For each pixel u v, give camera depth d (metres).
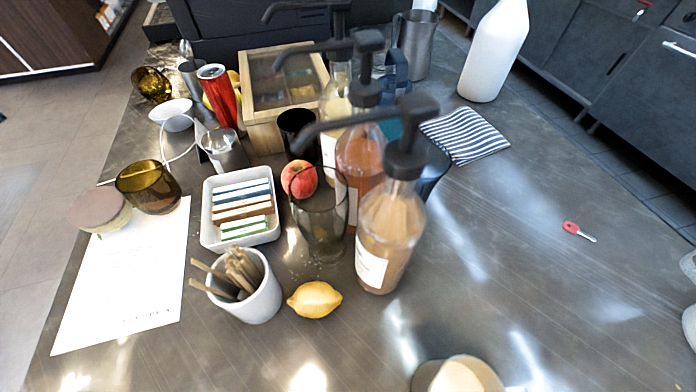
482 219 0.487
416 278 0.423
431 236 0.468
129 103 0.735
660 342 0.363
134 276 0.434
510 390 0.258
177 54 0.905
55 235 1.539
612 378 0.340
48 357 0.367
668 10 1.402
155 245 0.468
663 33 1.428
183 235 0.479
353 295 0.409
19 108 2.322
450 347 0.365
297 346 0.369
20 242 1.516
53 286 1.358
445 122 0.646
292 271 0.435
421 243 0.460
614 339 0.366
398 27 1.000
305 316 0.371
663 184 1.672
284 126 0.534
